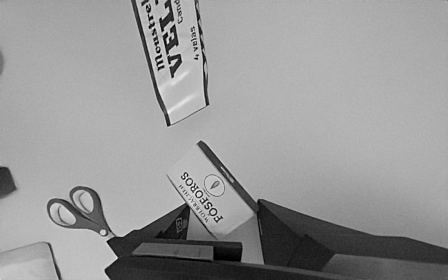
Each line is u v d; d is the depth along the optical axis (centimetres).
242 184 13.4
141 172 16.2
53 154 18.8
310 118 12.4
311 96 12.5
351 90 12.0
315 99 12.4
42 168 19.1
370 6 12.2
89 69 17.5
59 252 18.5
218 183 11.5
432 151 11.2
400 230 11.2
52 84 18.5
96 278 17.3
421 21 11.7
